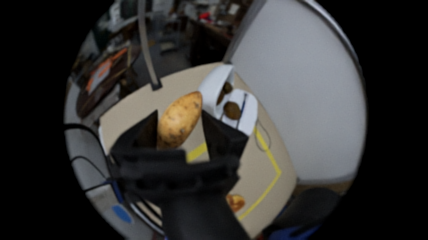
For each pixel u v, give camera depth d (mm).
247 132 386
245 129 391
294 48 211
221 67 338
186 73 457
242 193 311
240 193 310
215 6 795
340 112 109
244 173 356
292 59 254
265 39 297
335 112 140
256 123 476
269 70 393
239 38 380
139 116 300
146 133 64
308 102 279
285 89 369
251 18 240
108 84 240
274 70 369
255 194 322
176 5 1109
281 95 407
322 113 218
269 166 408
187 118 99
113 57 285
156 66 1278
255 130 461
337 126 134
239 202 250
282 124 477
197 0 839
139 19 64
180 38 1860
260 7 159
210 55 1095
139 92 332
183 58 1539
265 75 430
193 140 348
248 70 504
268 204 305
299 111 344
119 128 240
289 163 468
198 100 115
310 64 188
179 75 438
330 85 134
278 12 128
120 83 350
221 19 972
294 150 444
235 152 74
